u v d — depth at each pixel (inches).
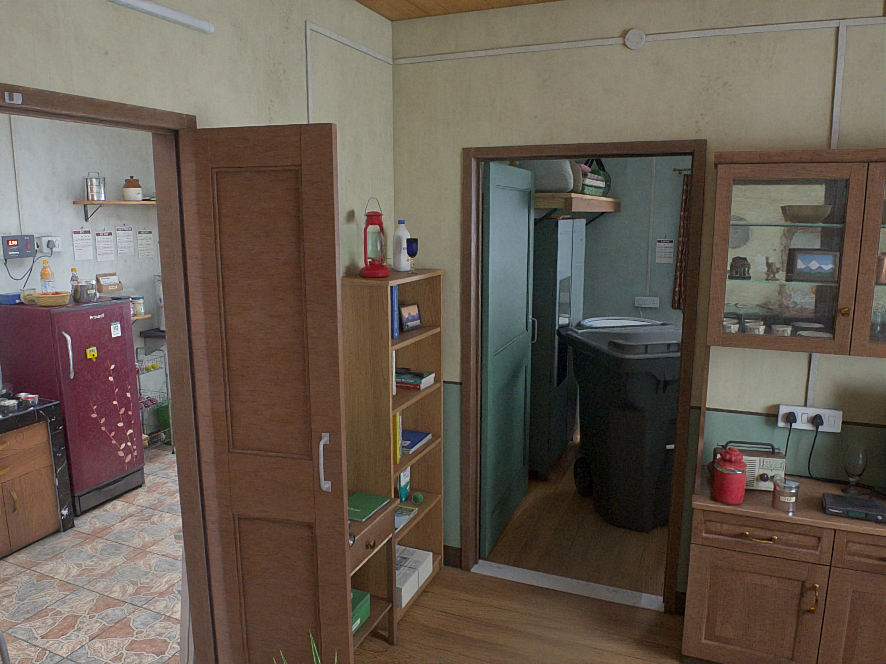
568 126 108.94
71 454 149.34
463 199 117.89
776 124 96.96
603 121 106.64
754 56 96.57
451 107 116.26
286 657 82.41
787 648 93.66
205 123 77.18
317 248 71.33
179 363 80.28
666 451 144.17
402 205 123.11
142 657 104.00
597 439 150.90
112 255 183.86
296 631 81.34
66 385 147.04
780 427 103.71
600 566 131.92
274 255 73.07
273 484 77.80
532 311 167.72
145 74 68.48
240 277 74.48
